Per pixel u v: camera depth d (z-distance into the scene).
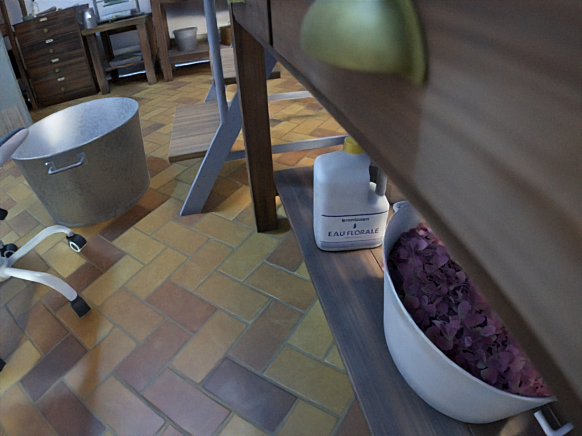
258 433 0.675
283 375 0.786
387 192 0.944
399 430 0.493
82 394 0.732
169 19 3.017
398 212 0.626
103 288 1.012
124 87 2.858
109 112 1.475
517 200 0.078
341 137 1.240
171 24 3.055
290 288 0.999
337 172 0.697
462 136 0.095
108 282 1.032
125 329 0.893
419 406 0.522
